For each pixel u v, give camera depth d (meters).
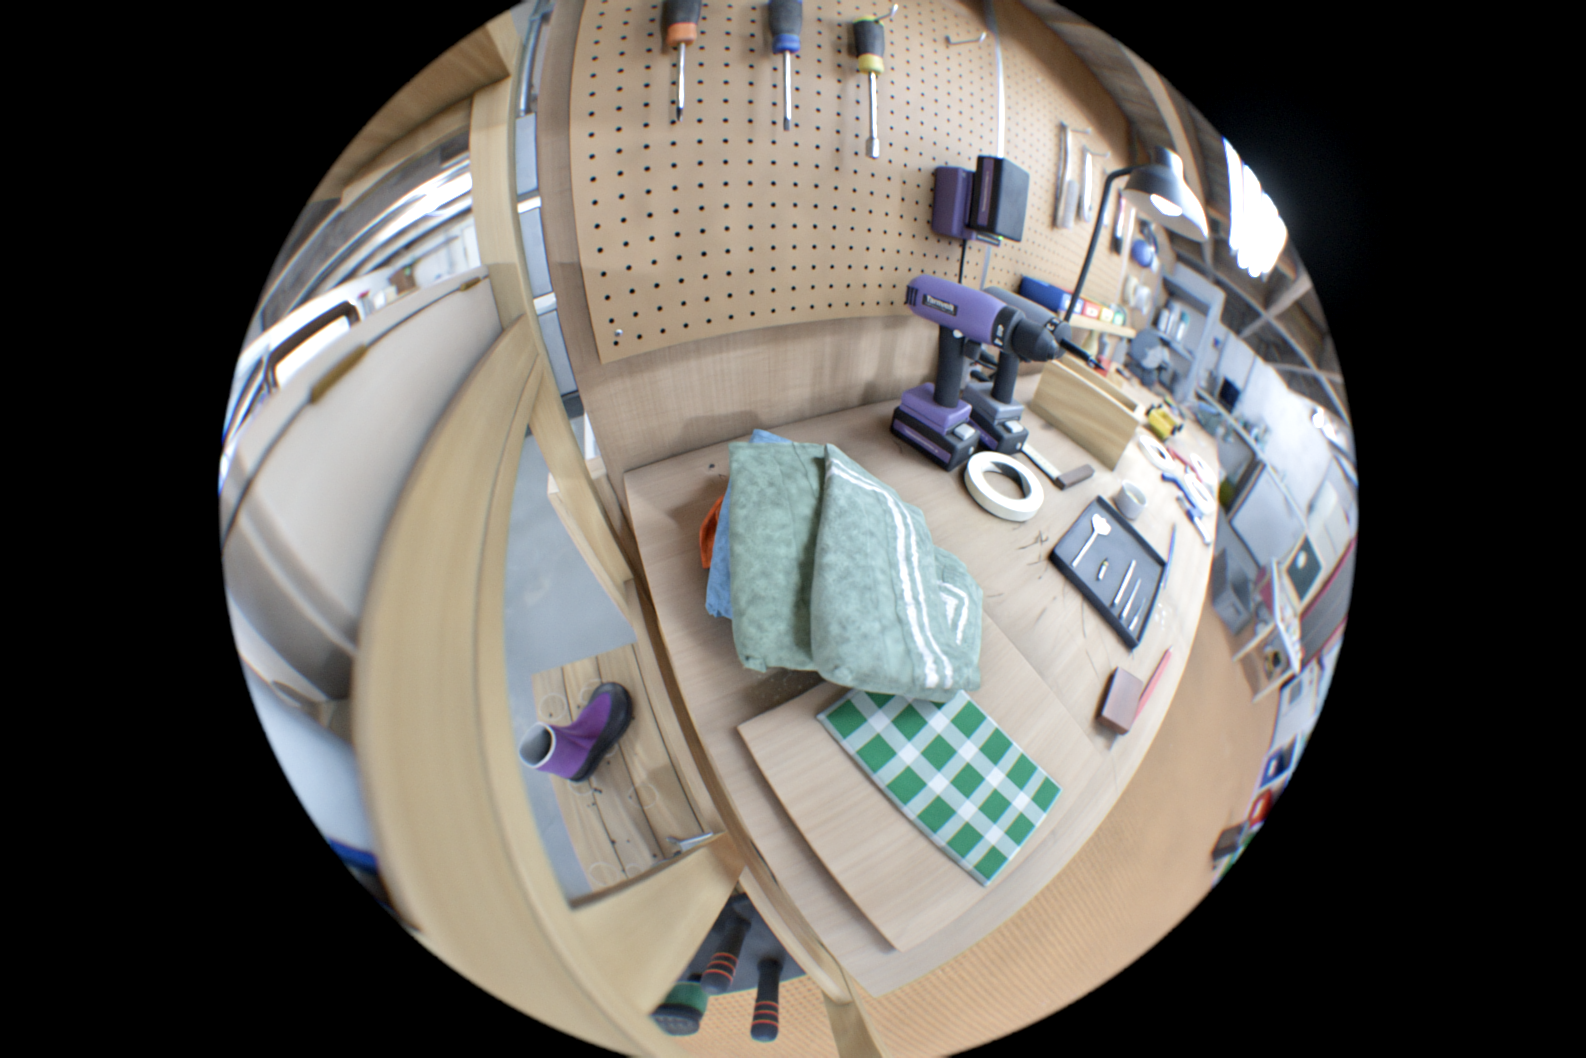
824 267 0.360
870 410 0.562
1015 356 0.413
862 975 0.081
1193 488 0.442
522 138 0.128
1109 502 0.426
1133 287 0.636
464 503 0.105
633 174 0.205
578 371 0.338
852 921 0.126
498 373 0.163
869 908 0.128
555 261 0.246
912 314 0.459
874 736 0.226
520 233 0.199
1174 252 0.753
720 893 0.146
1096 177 0.335
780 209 0.291
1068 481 0.434
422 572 0.066
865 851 0.164
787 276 0.352
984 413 0.477
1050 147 0.277
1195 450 0.617
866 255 0.367
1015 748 0.205
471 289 0.155
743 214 0.281
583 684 0.640
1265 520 1.042
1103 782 0.166
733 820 0.353
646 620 0.503
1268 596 0.684
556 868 0.531
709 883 0.146
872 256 0.371
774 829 0.186
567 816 0.424
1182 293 0.787
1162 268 0.727
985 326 0.322
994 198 0.266
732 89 0.167
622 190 0.213
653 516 0.396
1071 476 0.443
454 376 0.138
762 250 0.318
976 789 0.187
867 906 0.130
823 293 0.384
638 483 0.435
